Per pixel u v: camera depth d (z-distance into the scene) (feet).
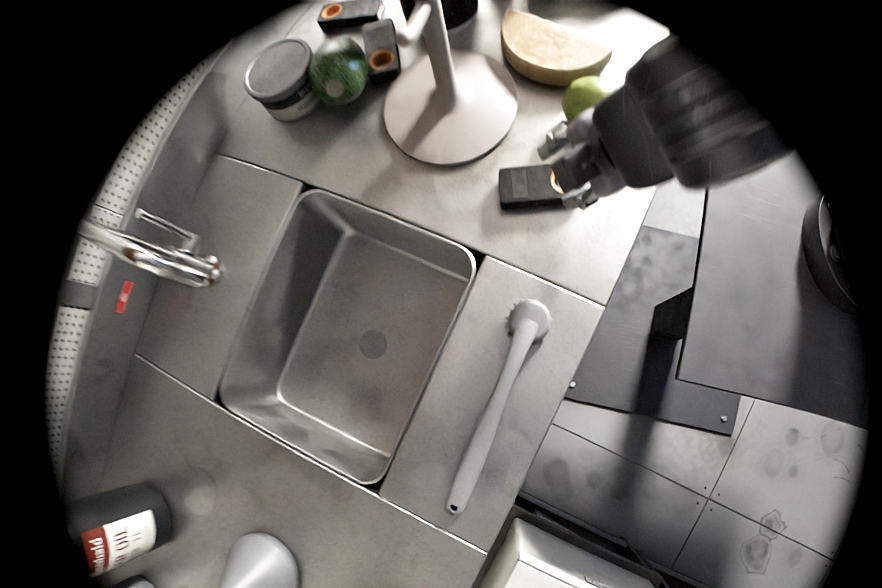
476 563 1.321
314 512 1.398
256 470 1.427
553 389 1.278
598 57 1.142
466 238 1.309
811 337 1.539
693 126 0.382
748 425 3.882
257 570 1.286
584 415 4.119
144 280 1.408
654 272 3.955
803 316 1.543
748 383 1.587
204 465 1.460
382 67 1.279
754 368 1.582
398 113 1.301
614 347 4.025
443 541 1.335
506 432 1.301
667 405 3.961
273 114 1.350
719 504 3.949
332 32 1.367
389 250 1.766
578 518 4.017
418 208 1.329
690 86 0.350
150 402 1.494
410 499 1.348
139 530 1.303
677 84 0.359
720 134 0.367
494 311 1.300
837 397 1.522
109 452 1.536
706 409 3.904
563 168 0.706
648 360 3.980
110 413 1.489
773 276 1.561
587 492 4.126
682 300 3.268
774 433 3.840
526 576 2.323
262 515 1.427
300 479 1.403
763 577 3.861
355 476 1.400
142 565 1.524
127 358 1.479
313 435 1.609
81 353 1.246
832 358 1.523
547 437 4.174
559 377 1.275
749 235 1.572
